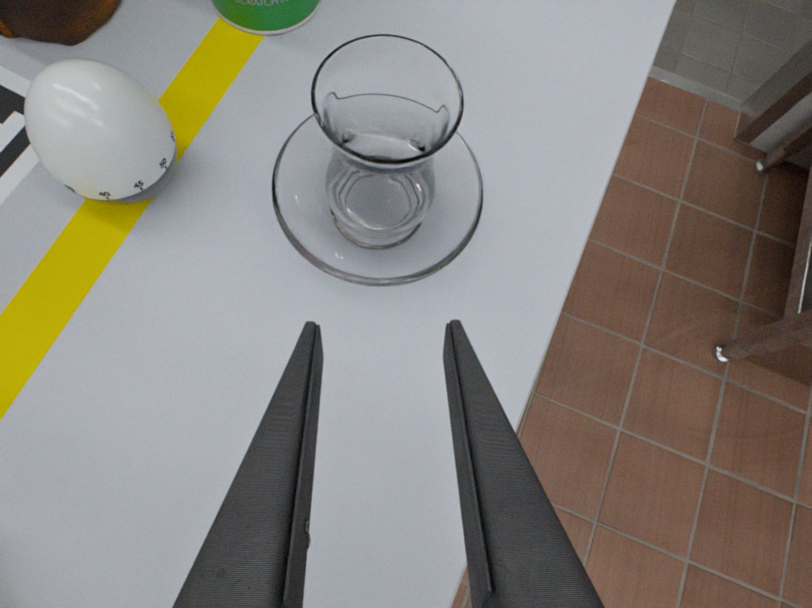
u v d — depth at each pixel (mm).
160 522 233
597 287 1289
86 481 235
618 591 1095
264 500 123
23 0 269
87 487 235
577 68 328
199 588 108
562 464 1158
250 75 304
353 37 319
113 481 236
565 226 295
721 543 1142
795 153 1333
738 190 1412
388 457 250
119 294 261
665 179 1400
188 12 313
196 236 273
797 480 1200
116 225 271
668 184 1397
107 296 260
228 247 273
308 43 314
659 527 1139
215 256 271
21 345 249
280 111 299
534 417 1182
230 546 115
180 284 265
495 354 270
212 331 260
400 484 247
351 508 242
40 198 271
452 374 159
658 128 1446
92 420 243
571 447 1171
